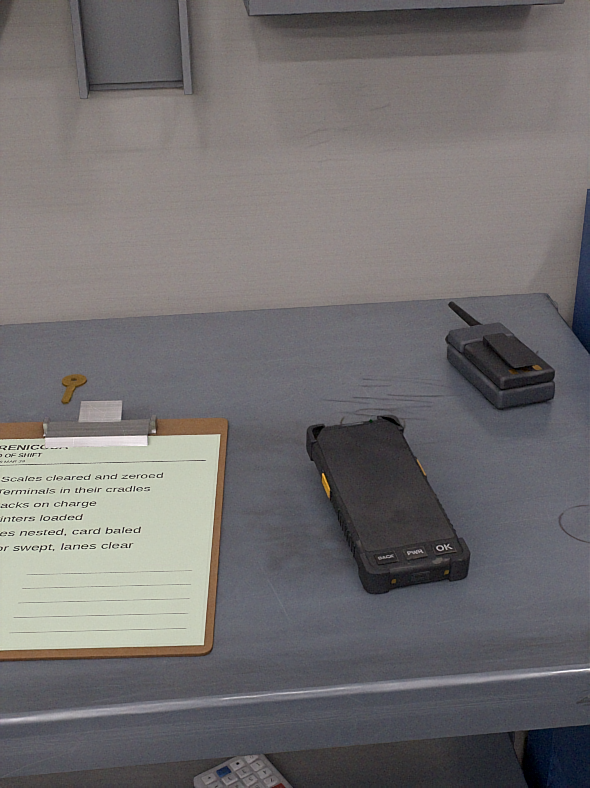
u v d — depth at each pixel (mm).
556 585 831
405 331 1207
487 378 1067
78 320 1246
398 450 929
